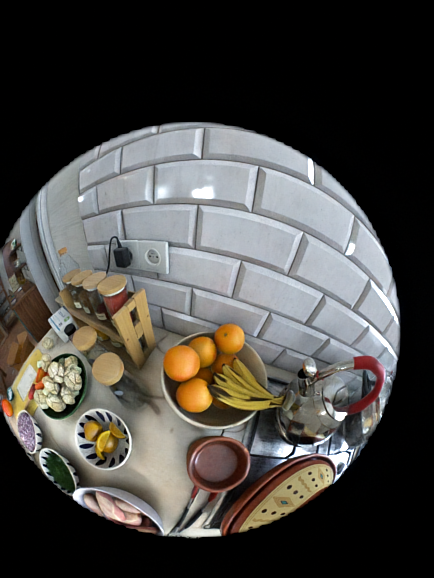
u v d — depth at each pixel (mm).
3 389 547
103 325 332
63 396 237
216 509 146
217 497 177
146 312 343
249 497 112
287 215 157
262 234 202
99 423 241
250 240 220
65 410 248
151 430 293
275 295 275
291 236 180
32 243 626
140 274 378
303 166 65
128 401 269
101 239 322
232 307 345
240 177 139
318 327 271
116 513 72
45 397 216
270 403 221
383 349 162
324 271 187
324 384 190
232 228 216
